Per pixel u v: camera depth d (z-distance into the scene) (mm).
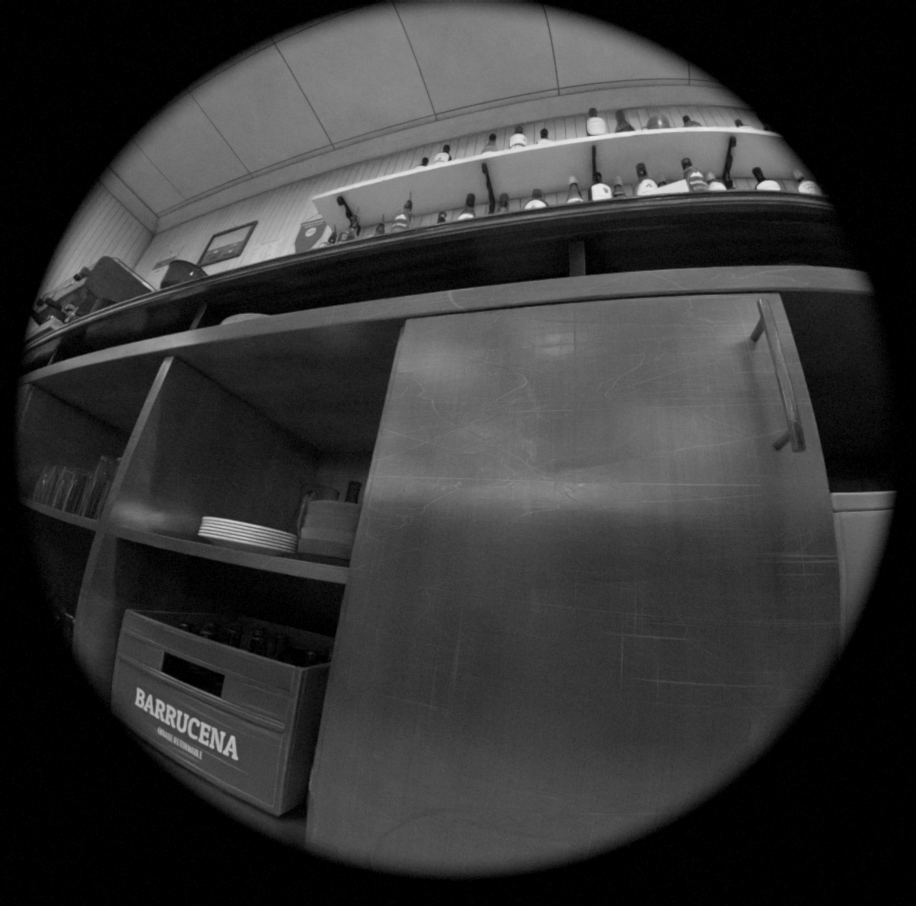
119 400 1014
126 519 638
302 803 475
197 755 464
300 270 692
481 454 430
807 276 396
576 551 362
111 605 596
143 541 589
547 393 436
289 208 1942
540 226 552
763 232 487
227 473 865
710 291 428
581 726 302
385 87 1621
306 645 789
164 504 713
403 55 1476
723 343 399
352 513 619
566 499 384
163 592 700
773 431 349
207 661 521
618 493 372
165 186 2174
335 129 1834
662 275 453
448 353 501
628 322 443
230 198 2210
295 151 1960
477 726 325
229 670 508
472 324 508
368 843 301
